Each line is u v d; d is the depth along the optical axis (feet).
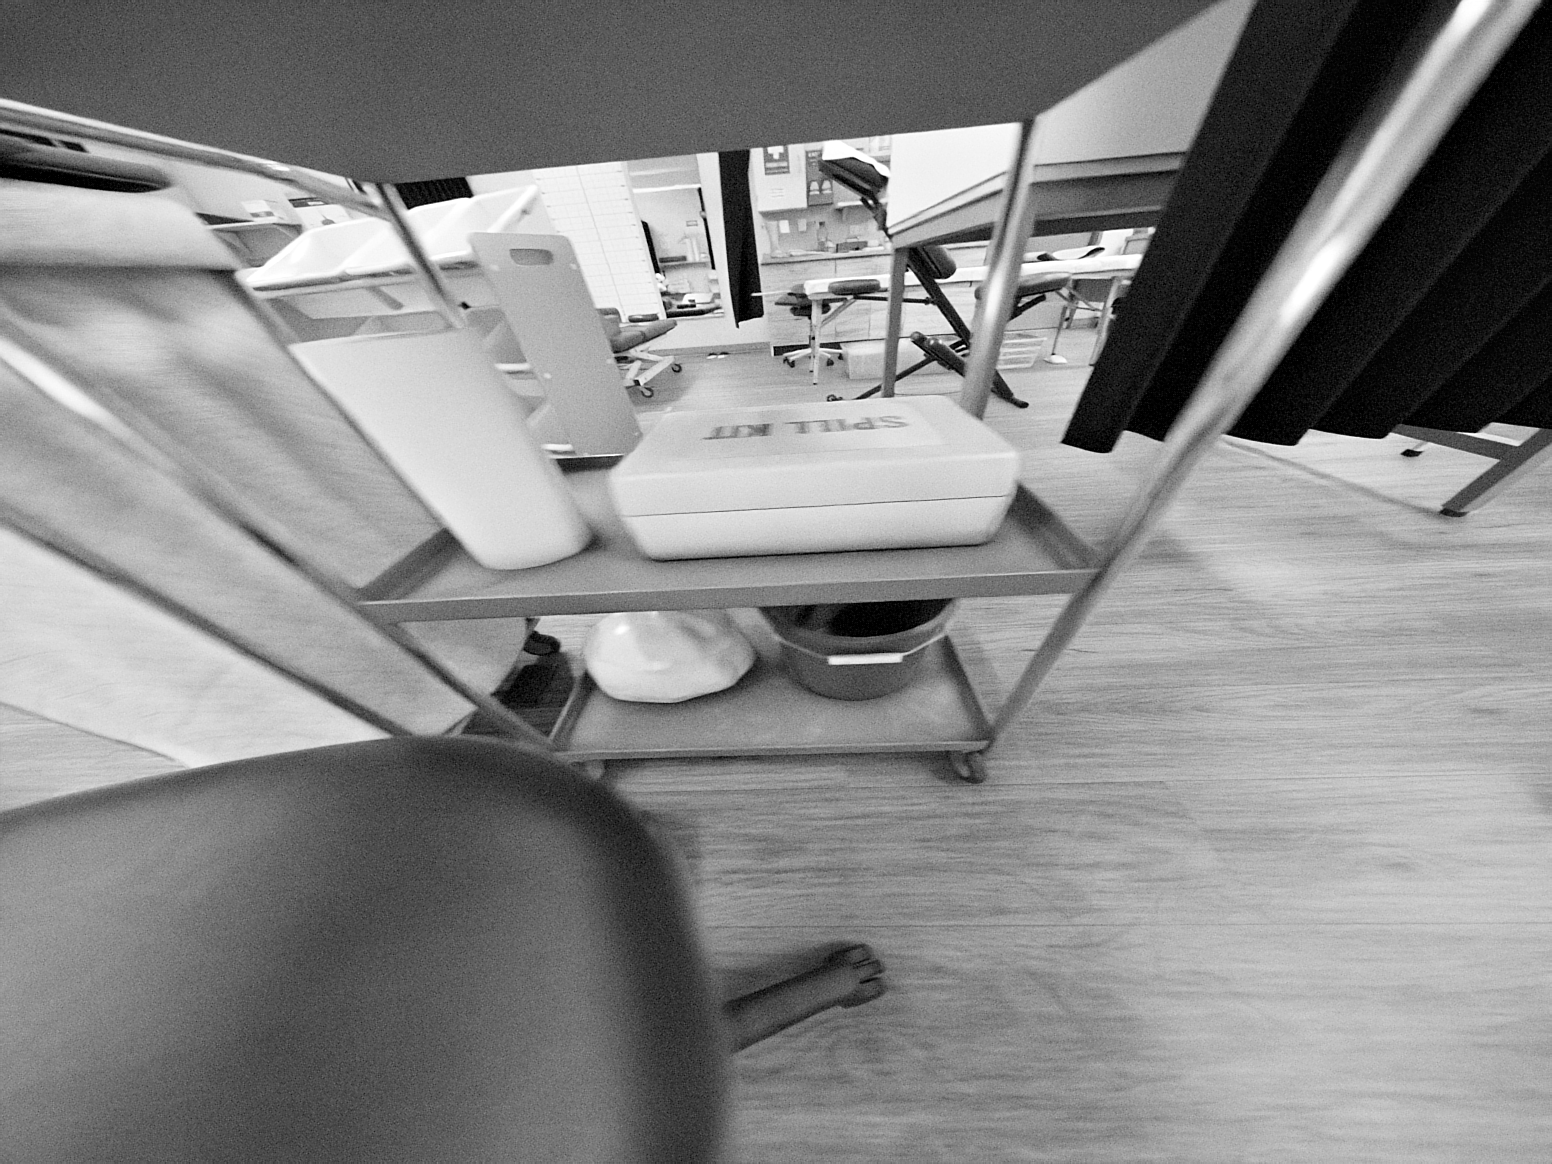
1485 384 2.030
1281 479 4.647
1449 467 4.615
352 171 1.220
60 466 1.131
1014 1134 1.280
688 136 1.157
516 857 0.557
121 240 1.203
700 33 0.689
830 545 1.323
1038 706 2.497
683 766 2.335
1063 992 1.520
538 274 3.113
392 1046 0.408
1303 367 1.983
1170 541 3.809
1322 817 1.922
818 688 2.174
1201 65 1.874
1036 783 2.132
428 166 1.230
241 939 0.442
